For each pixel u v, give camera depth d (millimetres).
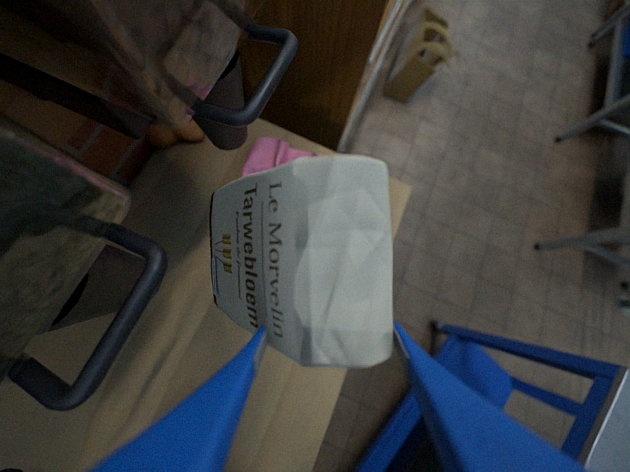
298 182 118
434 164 1514
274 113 778
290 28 500
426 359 112
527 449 74
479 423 82
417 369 107
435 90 1645
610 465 494
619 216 1589
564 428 1253
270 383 439
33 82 208
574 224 1535
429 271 1357
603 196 1609
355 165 114
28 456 379
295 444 422
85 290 159
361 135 1500
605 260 1503
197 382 426
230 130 274
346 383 1182
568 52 1875
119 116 210
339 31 467
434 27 1376
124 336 146
